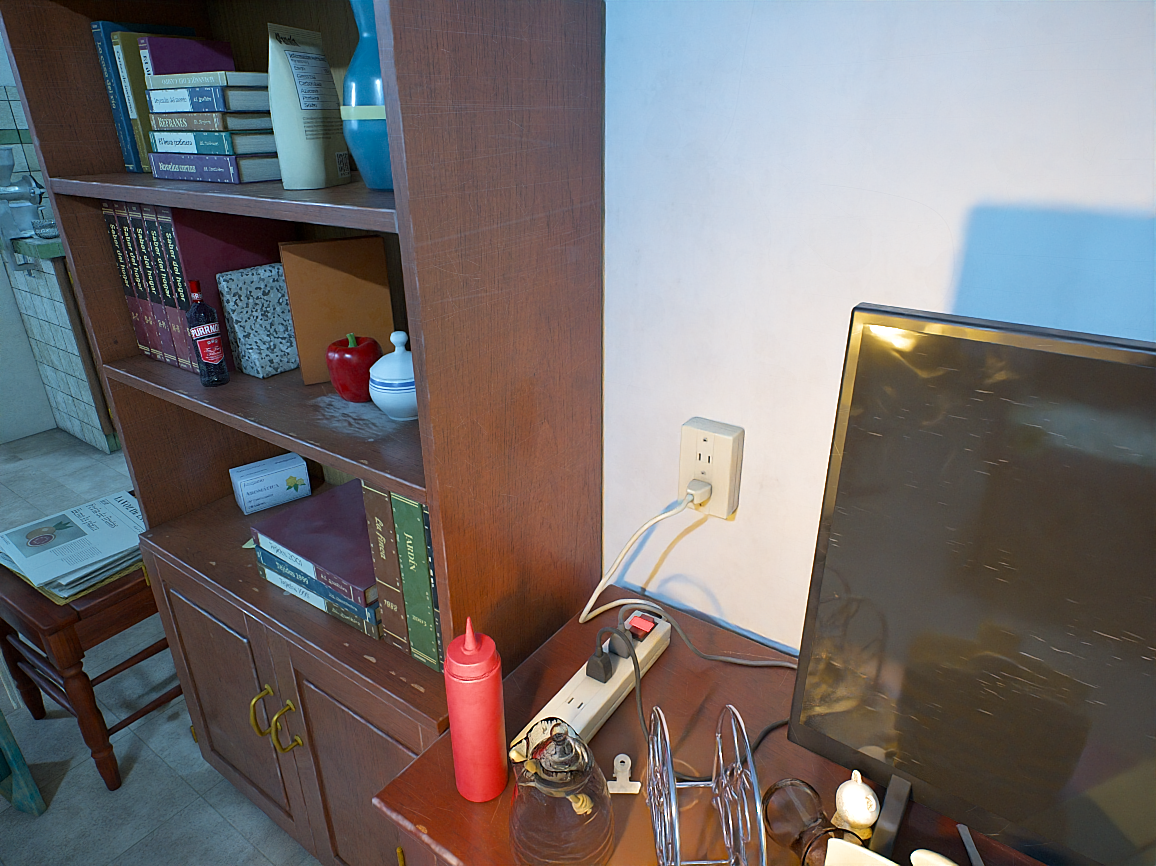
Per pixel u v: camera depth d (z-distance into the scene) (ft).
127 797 5.041
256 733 3.854
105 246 3.779
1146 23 1.840
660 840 2.138
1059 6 1.927
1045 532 1.653
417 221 2.159
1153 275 1.998
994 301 2.245
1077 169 2.019
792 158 2.457
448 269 2.305
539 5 2.371
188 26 3.865
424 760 2.498
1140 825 1.747
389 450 2.843
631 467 3.329
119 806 4.976
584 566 3.467
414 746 3.101
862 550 1.936
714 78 2.521
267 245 3.748
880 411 1.784
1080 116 1.977
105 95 3.628
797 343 2.664
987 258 2.218
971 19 2.046
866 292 2.461
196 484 4.482
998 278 2.219
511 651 3.111
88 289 3.760
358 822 3.767
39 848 4.697
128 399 4.043
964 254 2.251
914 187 2.270
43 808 4.937
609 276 3.051
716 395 2.939
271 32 2.552
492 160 2.356
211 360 3.476
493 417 2.656
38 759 5.350
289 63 2.604
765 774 2.427
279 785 4.294
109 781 5.044
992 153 2.122
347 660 3.245
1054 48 1.961
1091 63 1.927
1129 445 1.502
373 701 3.187
